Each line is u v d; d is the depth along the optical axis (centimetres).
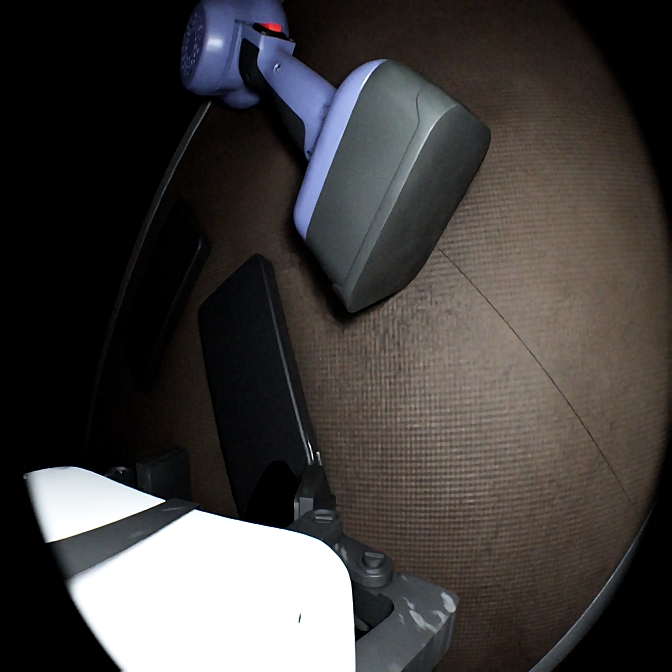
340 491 17.9
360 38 20.7
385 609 6.5
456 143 10.4
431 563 15.3
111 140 241.6
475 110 16.6
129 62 277.8
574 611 10.9
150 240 29.2
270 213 22.0
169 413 25.0
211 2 15.2
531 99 15.1
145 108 204.9
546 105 14.6
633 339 11.5
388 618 5.8
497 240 15.7
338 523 8.9
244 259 22.6
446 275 16.7
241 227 23.1
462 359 15.9
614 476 11.3
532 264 14.7
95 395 33.4
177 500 6.9
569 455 12.8
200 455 22.9
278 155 22.4
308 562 5.4
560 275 14.0
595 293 12.9
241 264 22.7
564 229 14.0
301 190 13.3
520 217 15.2
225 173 24.8
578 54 13.3
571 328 13.5
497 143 15.9
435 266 17.0
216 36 16.0
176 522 5.6
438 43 18.0
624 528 10.3
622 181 12.1
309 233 13.3
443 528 15.3
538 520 13.1
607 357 12.3
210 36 15.8
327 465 18.4
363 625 7.1
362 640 5.1
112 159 227.1
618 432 11.5
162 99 189.9
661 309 10.5
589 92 13.1
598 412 12.3
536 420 13.9
